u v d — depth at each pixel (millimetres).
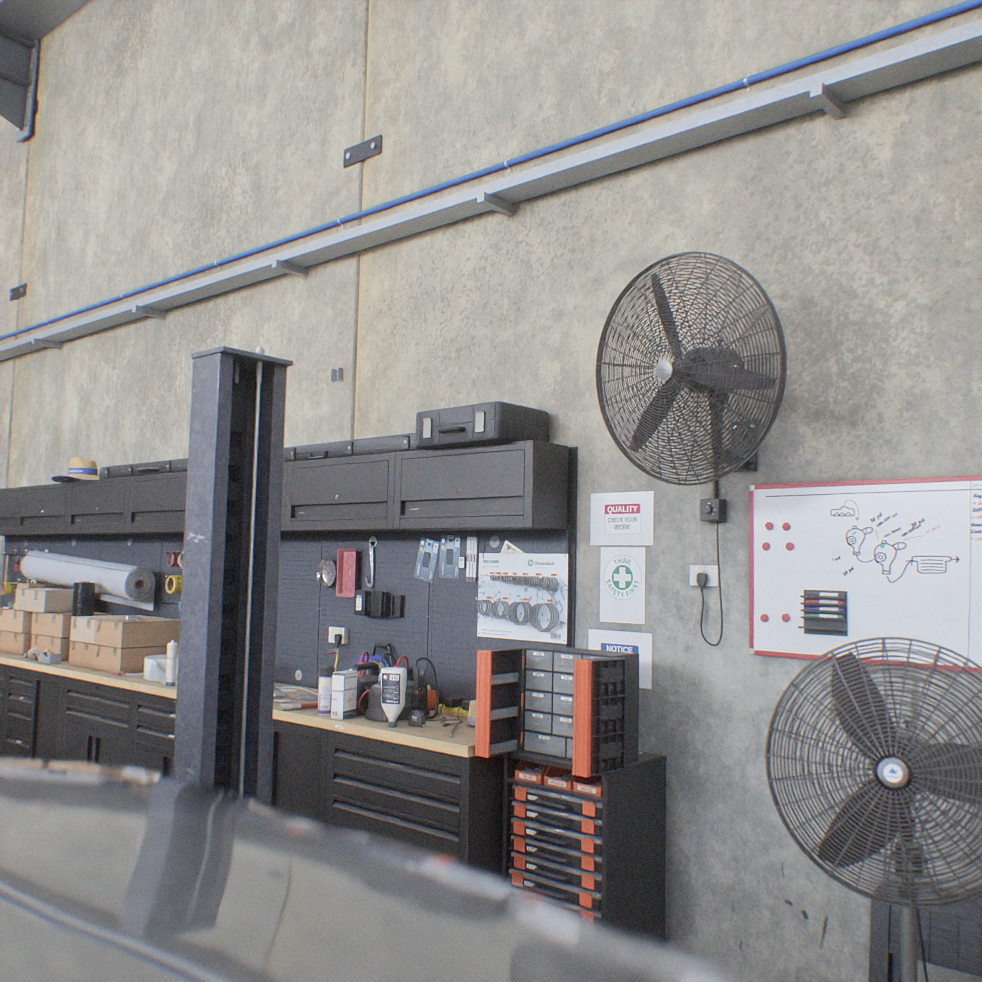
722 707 3458
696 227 3685
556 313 4110
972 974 2790
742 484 3474
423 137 4761
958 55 2991
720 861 3417
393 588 4608
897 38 3225
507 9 4445
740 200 3568
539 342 4161
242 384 2808
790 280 3412
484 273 4411
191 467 2709
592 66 4085
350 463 4523
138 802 801
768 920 3284
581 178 3997
